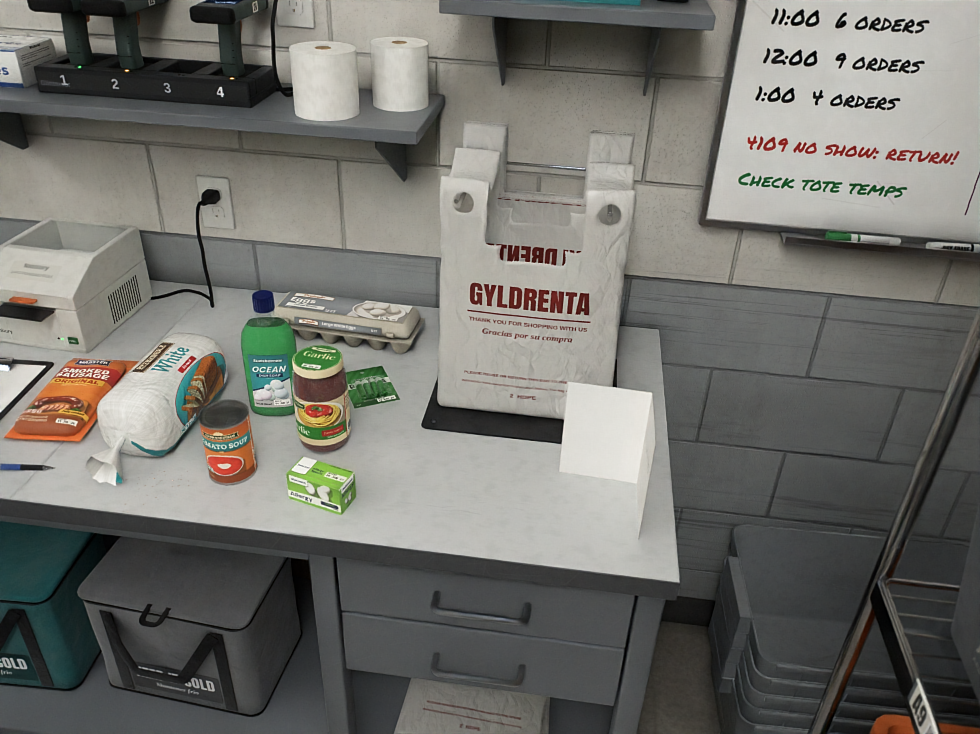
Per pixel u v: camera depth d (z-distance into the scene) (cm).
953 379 92.1
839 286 163.9
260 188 169.2
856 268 161.5
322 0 148.0
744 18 139.2
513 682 127.7
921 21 135.9
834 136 147.4
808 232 157.1
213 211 172.5
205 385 139.0
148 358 136.6
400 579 123.9
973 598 93.0
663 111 150.4
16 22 157.5
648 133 152.9
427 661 133.3
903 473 185.5
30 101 139.2
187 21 153.1
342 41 151.4
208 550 171.2
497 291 131.6
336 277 177.9
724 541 203.1
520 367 138.7
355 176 165.0
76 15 141.9
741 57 142.5
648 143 153.9
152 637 162.7
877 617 106.3
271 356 135.3
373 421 142.2
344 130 134.4
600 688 131.2
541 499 126.8
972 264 158.0
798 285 164.9
